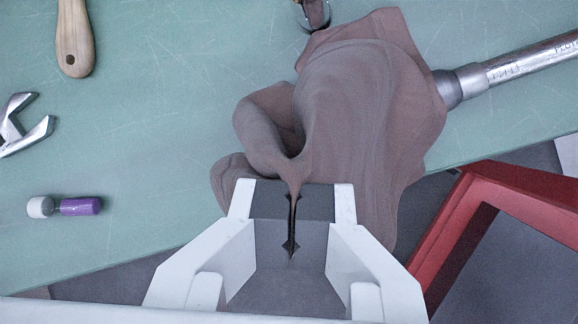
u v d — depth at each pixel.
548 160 1.036
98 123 0.339
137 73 0.331
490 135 0.299
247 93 0.321
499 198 0.849
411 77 0.262
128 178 0.339
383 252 0.087
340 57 0.210
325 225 0.096
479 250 0.765
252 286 1.165
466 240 0.821
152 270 1.203
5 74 0.347
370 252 0.087
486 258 0.764
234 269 0.096
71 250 0.351
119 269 1.217
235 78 0.321
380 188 0.253
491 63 0.275
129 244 0.343
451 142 0.303
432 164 0.306
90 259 0.349
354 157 0.159
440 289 0.815
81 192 0.346
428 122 0.269
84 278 1.235
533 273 0.755
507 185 0.656
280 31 0.314
